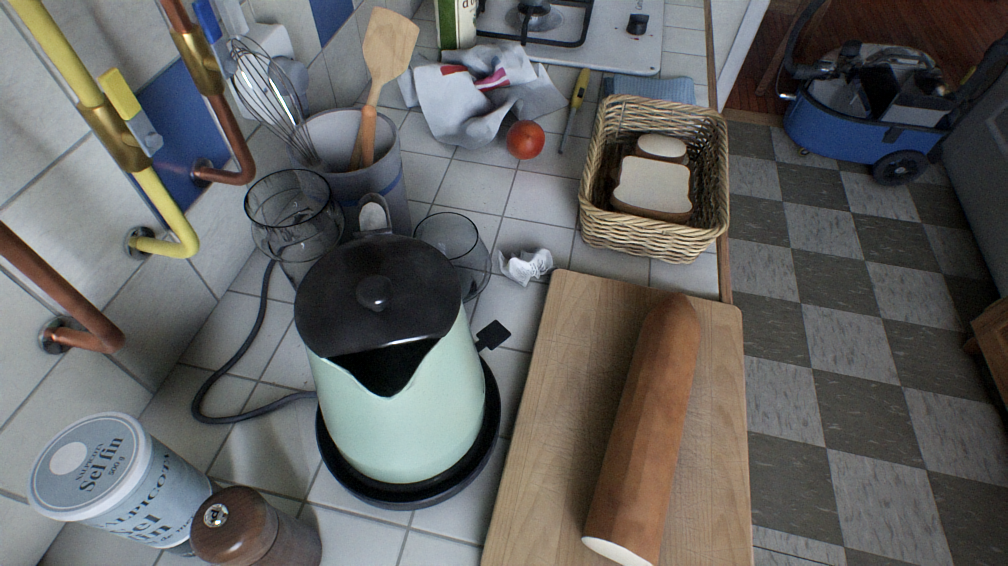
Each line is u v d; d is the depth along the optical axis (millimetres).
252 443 496
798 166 2123
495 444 492
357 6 785
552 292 588
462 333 364
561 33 977
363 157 496
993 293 1736
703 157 723
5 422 381
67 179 390
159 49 448
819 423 1443
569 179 737
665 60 941
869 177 2088
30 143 359
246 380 536
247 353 555
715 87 888
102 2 391
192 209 522
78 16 376
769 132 2261
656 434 437
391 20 527
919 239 1882
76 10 373
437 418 382
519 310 596
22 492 403
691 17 1043
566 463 469
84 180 403
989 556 1248
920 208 1982
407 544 444
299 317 332
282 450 492
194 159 512
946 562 1237
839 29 2840
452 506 464
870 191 2036
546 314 569
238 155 481
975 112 2025
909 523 1288
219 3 499
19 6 280
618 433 449
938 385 1522
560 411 500
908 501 1320
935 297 1721
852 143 1965
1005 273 1720
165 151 475
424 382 342
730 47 2067
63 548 439
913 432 1433
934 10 2990
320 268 355
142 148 347
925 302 1708
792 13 2202
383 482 447
